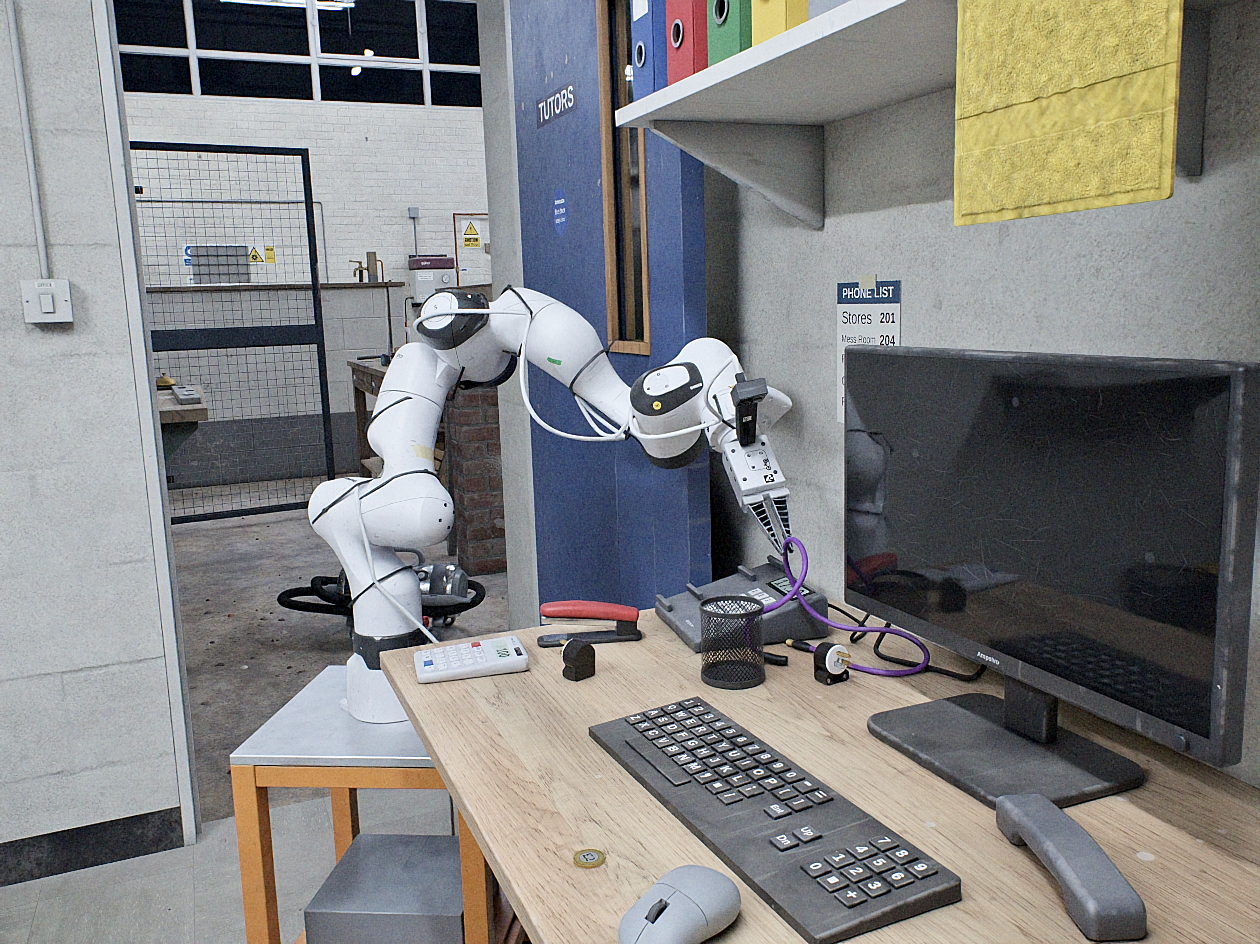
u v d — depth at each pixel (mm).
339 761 1565
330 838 2416
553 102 2214
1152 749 1093
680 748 1089
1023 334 1233
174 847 2397
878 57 1117
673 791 1008
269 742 1624
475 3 10889
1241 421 795
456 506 4767
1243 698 837
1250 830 929
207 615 4211
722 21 1213
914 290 1407
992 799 974
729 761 1056
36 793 2270
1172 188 673
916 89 1305
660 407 1533
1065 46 739
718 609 1494
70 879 2287
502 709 1252
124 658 2300
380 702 1684
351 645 3776
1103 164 718
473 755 1128
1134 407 879
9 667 2216
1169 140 670
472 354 1721
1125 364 884
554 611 1461
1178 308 1040
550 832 961
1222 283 994
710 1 1239
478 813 1001
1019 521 1013
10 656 2214
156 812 2371
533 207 2404
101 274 2182
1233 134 972
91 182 2153
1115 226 1100
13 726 2234
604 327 2064
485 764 1105
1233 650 825
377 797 2607
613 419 1697
